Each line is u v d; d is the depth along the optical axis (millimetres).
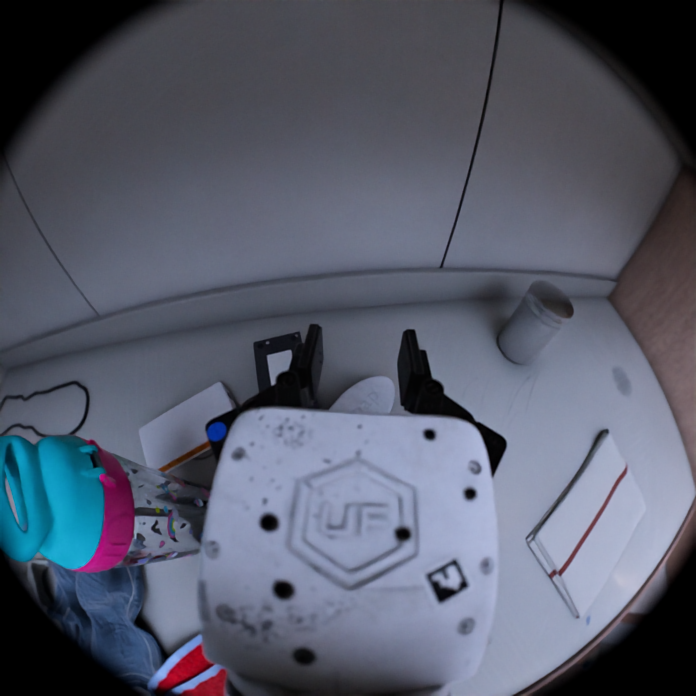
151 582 146
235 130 163
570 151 182
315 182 226
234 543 56
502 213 275
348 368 316
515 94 138
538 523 196
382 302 372
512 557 178
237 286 313
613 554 138
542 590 145
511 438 261
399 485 71
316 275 325
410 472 75
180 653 89
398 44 109
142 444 219
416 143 199
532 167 213
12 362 261
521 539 189
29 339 258
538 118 156
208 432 106
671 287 242
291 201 240
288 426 87
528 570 165
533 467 238
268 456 78
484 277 354
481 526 60
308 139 186
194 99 124
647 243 283
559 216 274
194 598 147
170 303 298
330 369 315
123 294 275
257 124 163
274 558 53
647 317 328
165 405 275
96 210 169
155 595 137
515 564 173
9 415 207
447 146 201
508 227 294
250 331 346
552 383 305
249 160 192
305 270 322
